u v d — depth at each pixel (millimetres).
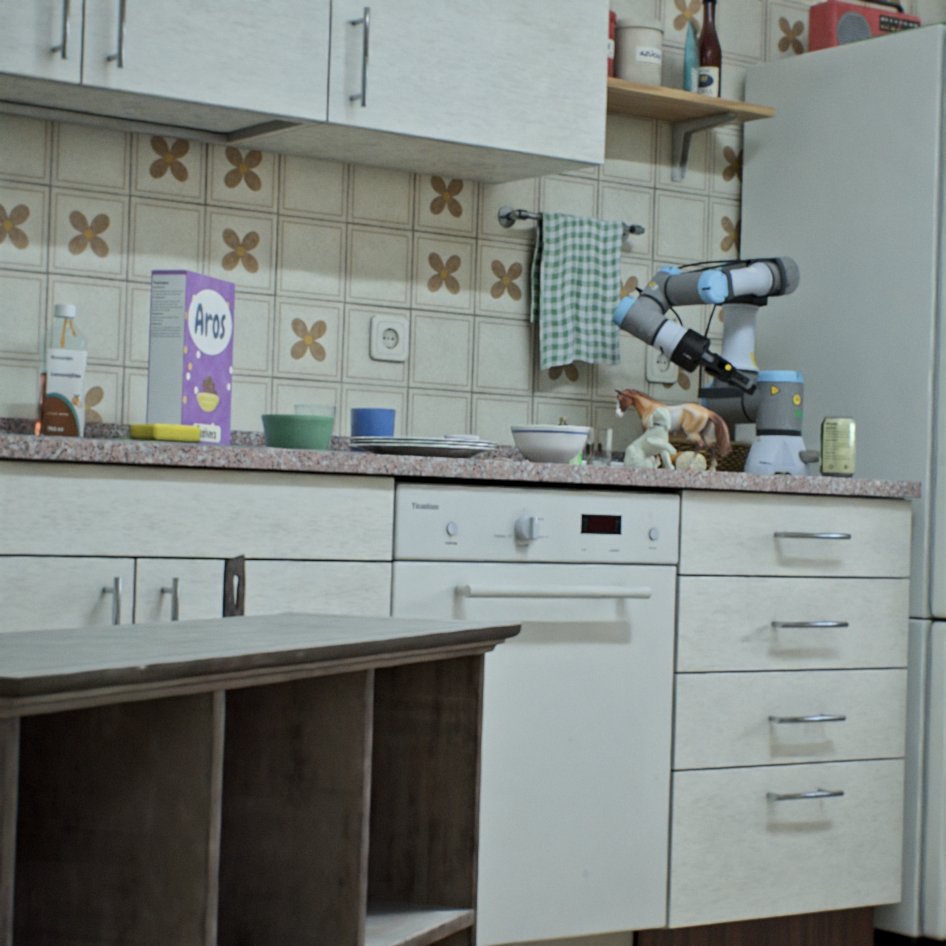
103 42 3402
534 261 4281
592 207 4414
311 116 3625
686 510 3793
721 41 4618
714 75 4460
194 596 3227
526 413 4316
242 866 1896
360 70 3681
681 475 3758
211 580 3244
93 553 3131
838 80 4380
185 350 3414
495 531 3549
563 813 3637
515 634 2134
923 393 4163
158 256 3839
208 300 3492
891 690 4093
